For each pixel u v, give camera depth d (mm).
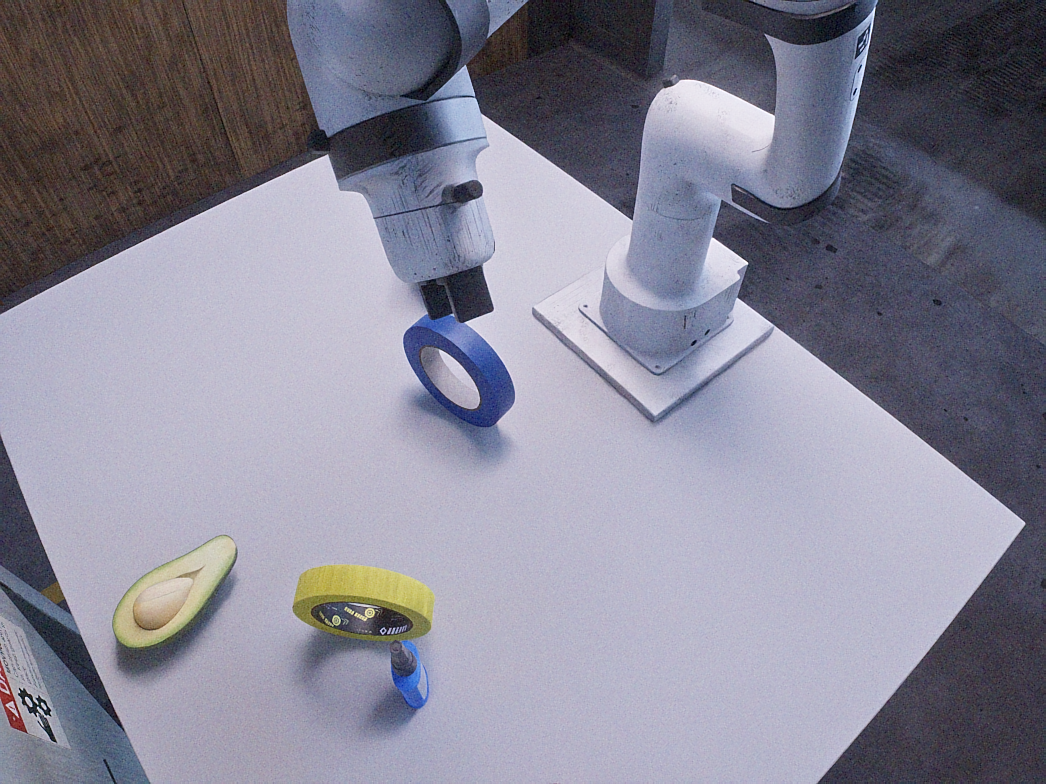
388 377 771
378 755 546
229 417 739
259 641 599
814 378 774
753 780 535
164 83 1907
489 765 543
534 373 775
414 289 850
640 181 654
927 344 1880
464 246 328
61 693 716
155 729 552
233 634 602
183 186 2153
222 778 532
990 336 1896
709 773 539
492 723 562
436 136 313
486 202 947
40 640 752
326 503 680
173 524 664
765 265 2054
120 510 672
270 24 2000
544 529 666
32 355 789
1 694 585
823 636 604
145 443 718
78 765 644
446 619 614
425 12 260
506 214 932
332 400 753
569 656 595
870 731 1295
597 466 707
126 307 834
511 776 538
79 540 652
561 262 878
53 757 605
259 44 2018
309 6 262
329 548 653
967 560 644
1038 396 1774
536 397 756
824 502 683
